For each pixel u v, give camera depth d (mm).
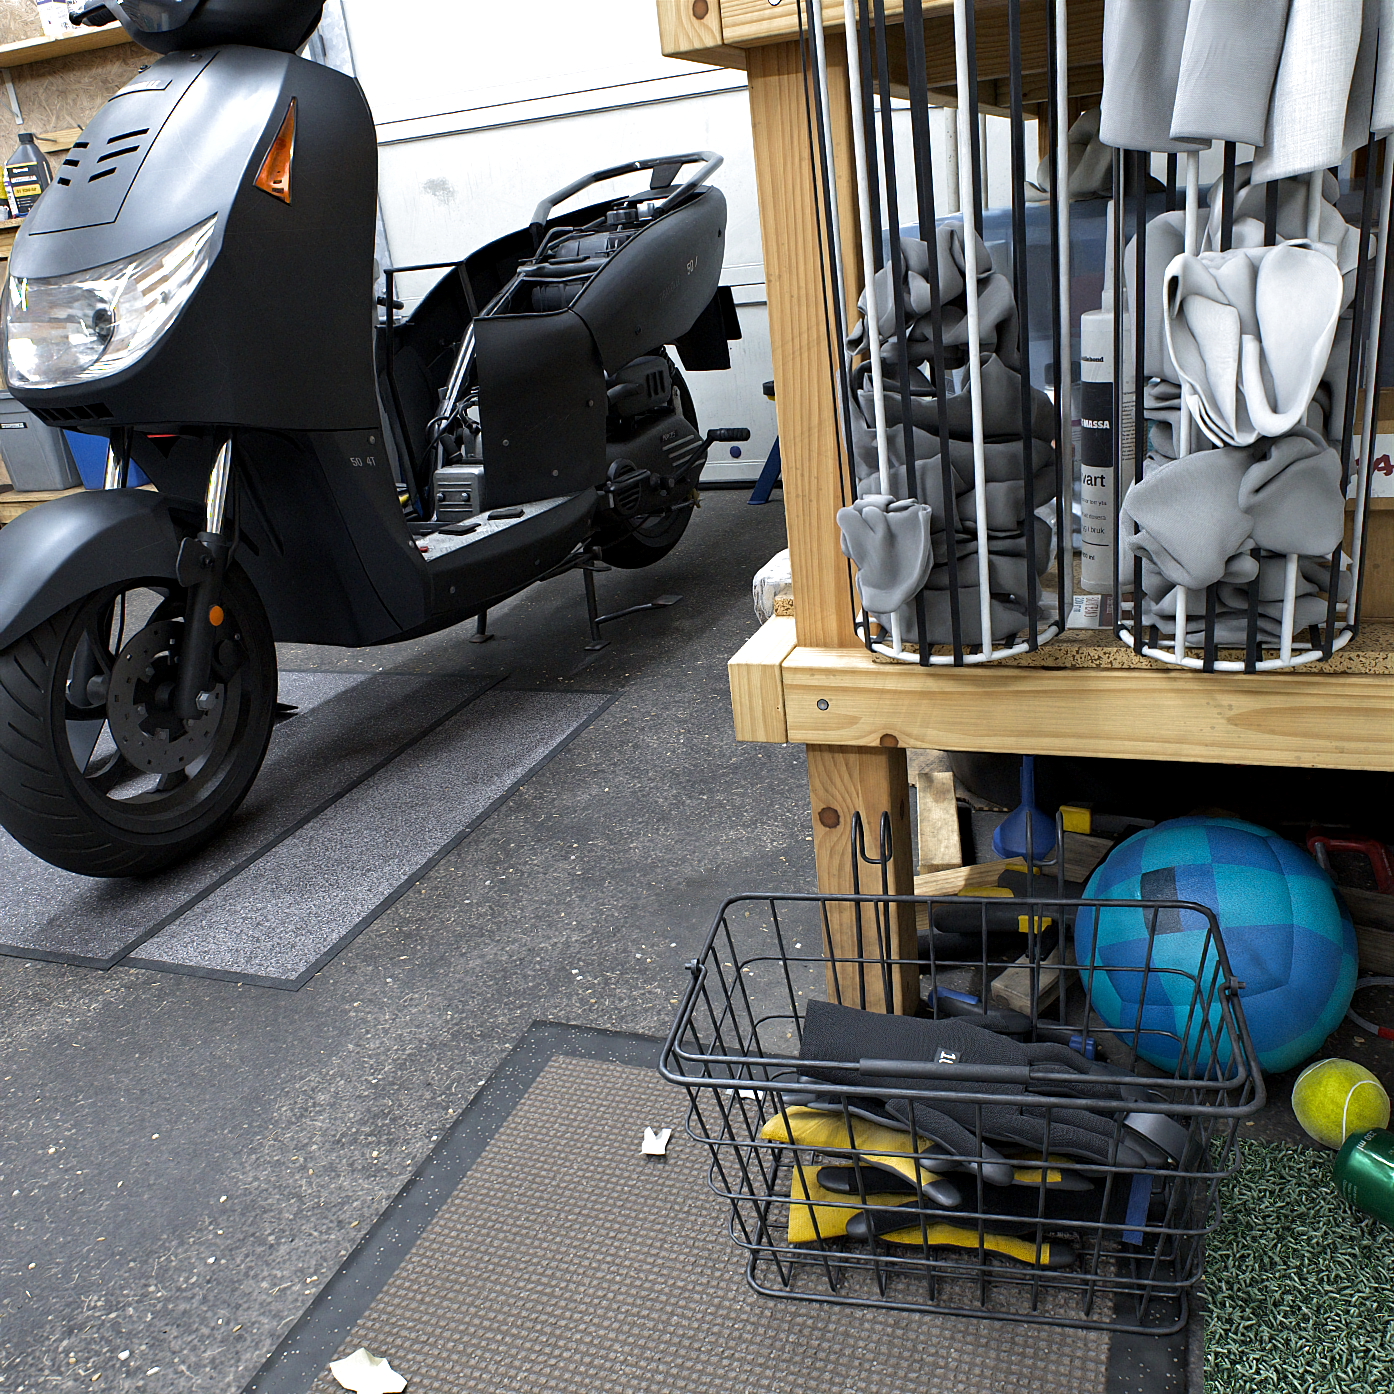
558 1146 1033
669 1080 782
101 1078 1201
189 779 1631
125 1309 927
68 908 1533
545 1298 887
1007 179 2896
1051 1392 775
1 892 1594
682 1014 843
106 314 1480
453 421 2219
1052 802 1448
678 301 2271
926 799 1460
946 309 796
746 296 3201
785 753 1738
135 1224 1009
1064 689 903
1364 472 799
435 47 3257
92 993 1347
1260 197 681
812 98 855
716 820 1569
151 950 1417
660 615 2409
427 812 1682
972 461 804
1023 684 912
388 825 1657
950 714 941
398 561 1683
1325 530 718
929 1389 786
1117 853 1024
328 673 2291
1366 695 831
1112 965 974
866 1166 911
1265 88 624
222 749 1671
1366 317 1001
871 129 811
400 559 1682
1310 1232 864
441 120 3312
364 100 1562
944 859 1325
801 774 1668
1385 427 820
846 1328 836
